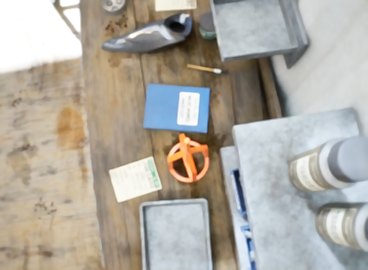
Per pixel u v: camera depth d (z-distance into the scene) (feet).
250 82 3.442
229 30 2.644
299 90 3.012
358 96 1.818
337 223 1.402
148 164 3.438
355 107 1.866
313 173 1.370
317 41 2.325
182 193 3.373
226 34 2.637
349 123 1.807
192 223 3.297
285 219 1.713
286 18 2.594
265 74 3.351
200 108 3.488
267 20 2.654
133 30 3.762
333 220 1.451
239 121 3.361
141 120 3.542
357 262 1.650
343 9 1.877
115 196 3.386
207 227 3.186
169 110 3.494
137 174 3.420
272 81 3.280
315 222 1.672
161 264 3.223
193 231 3.280
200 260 3.220
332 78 2.312
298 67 2.801
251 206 1.734
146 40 3.569
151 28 3.488
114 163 3.456
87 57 3.713
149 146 3.482
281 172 1.764
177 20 3.540
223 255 3.234
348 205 1.404
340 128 1.803
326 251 1.670
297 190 1.742
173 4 3.813
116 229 3.317
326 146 1.293
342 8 1.879
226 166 2.566
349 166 1.145
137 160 3.456
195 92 3.525
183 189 3.381
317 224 1.643
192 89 3.533
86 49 3.735
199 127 3.447
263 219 1.717
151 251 3.252
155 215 3.324
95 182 3.422
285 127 1.814
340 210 1.430
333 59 2.243
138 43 3.615
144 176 3.414
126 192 3.386
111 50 3.701
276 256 1.675
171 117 3.478
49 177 6.416
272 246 1.687
